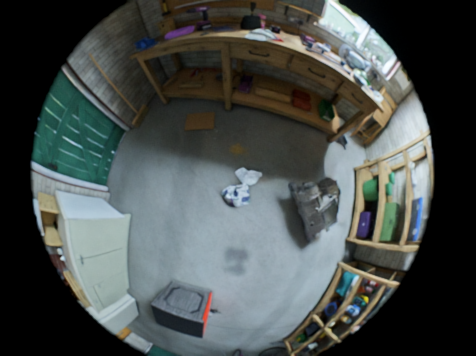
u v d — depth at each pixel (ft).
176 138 4.184
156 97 4.766
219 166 3.937
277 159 3.988
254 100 3.715
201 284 3.025
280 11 1.157
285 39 1.604
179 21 1.814
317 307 2.221
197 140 4.151
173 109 4.515
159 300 1.756
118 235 2.610
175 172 3.898
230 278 3.105
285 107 3.668
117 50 1.419
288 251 3.296
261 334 2.098
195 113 4.382
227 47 1.925
